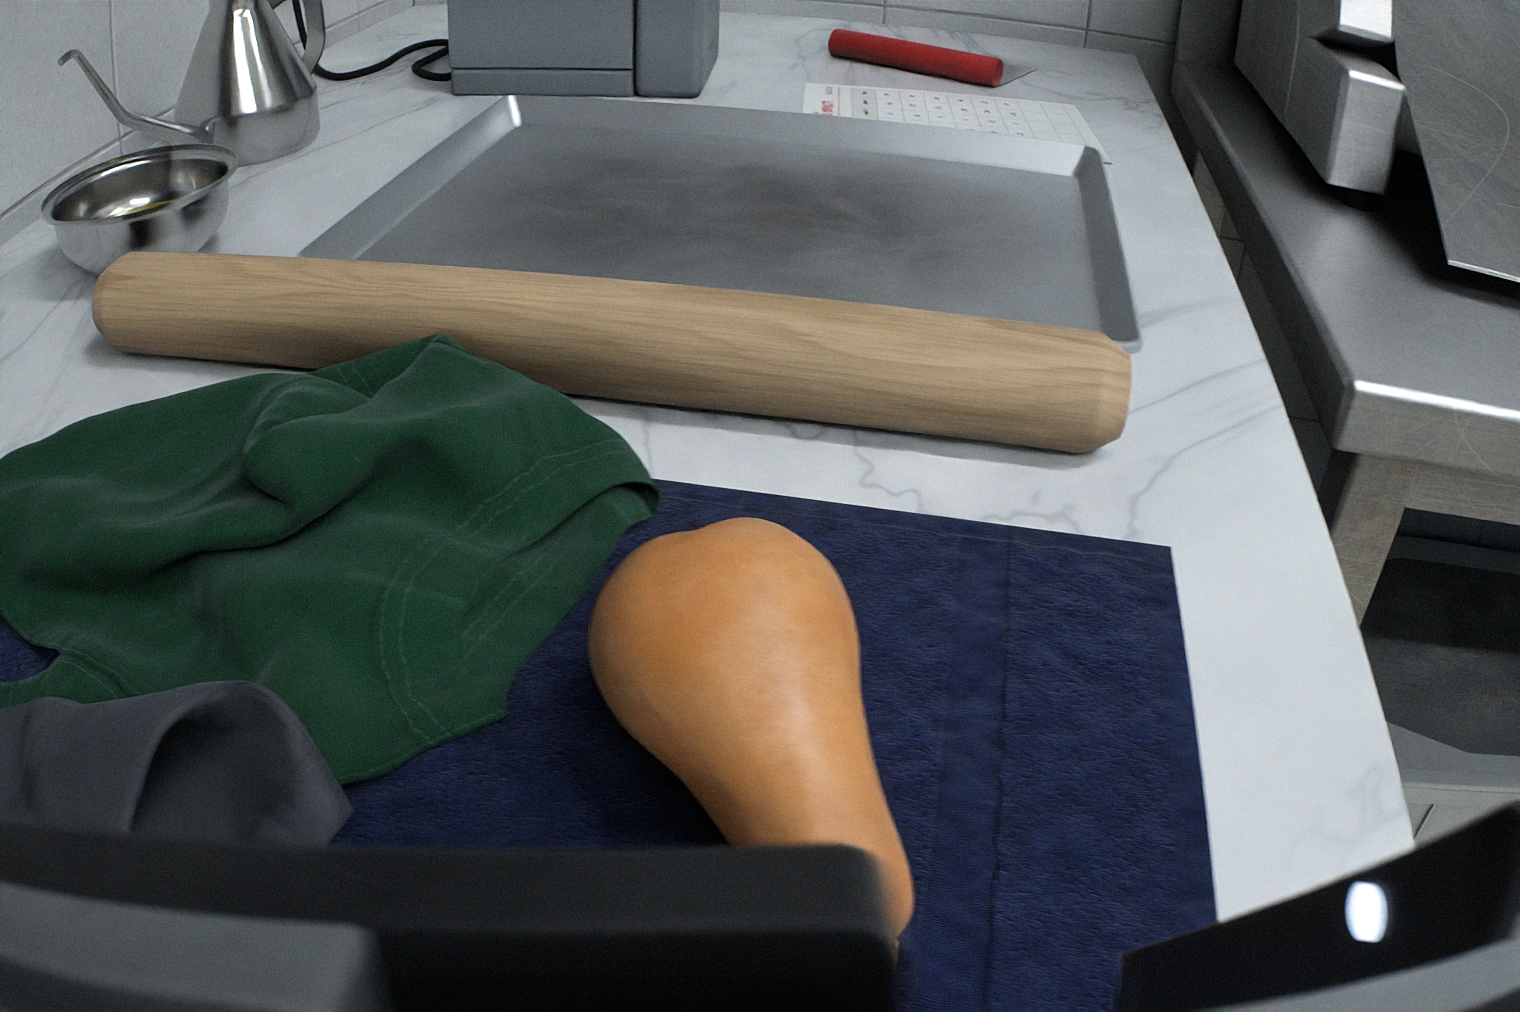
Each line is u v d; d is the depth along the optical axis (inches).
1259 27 37.05
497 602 14.51
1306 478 18.22
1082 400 17.32
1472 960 1.98
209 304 18.85
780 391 18.01
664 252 24.25
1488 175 26.31
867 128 30.21
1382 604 45.10
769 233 25.28
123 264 19.29
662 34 32.74
